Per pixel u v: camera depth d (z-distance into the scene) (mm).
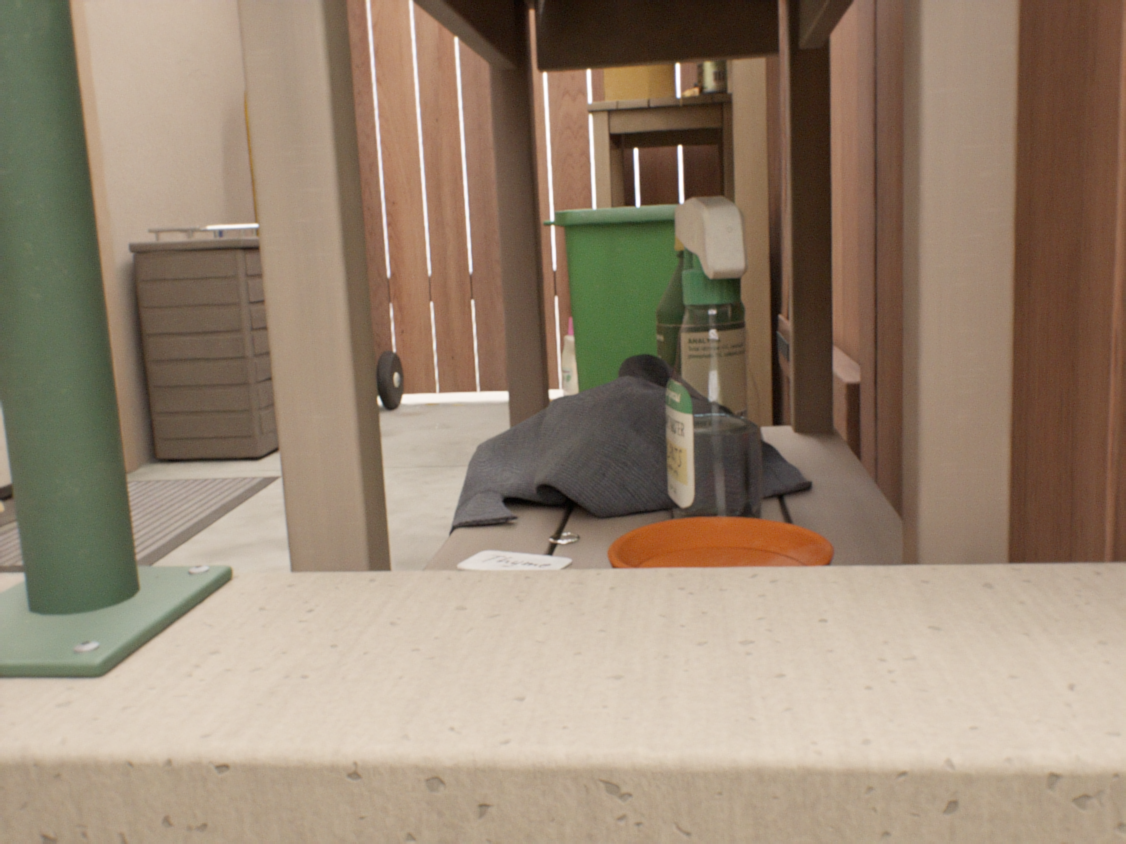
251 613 389
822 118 944
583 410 773
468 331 3720
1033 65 514
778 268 2112
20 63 350
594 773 272
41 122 356
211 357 2825
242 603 401
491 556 646
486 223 3649
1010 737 269
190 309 2813
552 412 786
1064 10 469
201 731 295
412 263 3703
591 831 275
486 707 301
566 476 720
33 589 381
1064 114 473
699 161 3537
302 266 446
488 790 276
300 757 282
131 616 374
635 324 2106
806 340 978
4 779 292
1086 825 260
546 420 780
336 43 443
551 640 349
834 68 1383
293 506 464
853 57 1213
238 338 2808
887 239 917
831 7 756
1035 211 517
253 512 2308
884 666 315
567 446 742
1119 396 429
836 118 1378
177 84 3175
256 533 2134
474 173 3625
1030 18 516
